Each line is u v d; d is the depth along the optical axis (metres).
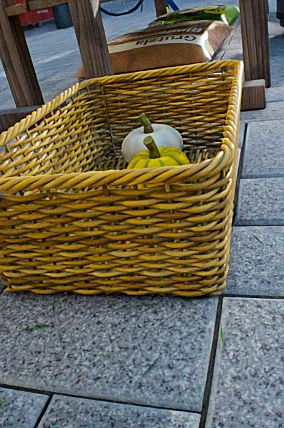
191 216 0.287
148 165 0.451
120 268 0.333
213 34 1.156
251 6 0.790
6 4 0.922
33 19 5.923
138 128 0.580
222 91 0.568
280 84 0.878
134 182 0.272
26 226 0.323
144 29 1.314
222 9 1.680
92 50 0.771
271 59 1.120
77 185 0.285
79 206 0.297
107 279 0.345
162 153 0.475
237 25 1.962
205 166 0.262
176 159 0.457
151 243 0.306
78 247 0.326
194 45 1.022
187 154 0.607
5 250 0.347
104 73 0.789
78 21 0.749
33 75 1.030
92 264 0.337
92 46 0.767
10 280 0.372
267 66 0.841
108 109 0.616
